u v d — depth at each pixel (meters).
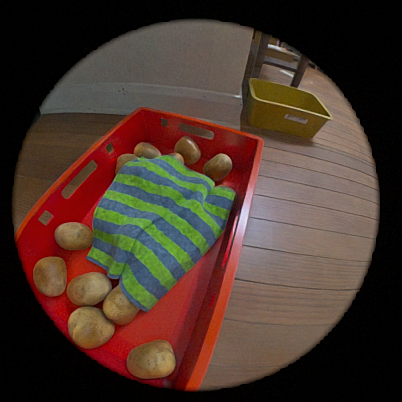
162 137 0.536
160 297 0.299
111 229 0.344
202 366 0.173
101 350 0.243
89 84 0.594
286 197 0.484
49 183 0.456
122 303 0.246
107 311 0.240
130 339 0.273
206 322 0.221
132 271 0.272
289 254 0.387
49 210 0.299
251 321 0.306
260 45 0.621
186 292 0.327
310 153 0.617
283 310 0.318
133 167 0.388
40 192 0.437
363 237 0.423
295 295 0.336
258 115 0.629
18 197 0.422
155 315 0.300
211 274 0.349
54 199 0.304
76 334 0.206
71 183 0.461
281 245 0.399
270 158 0.577
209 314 0.225
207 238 0.343
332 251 0.396
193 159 0.491
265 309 0.319
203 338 0.198
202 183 0.383
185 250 0.316
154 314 0.301
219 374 0.251
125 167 0.397
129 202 0.372
